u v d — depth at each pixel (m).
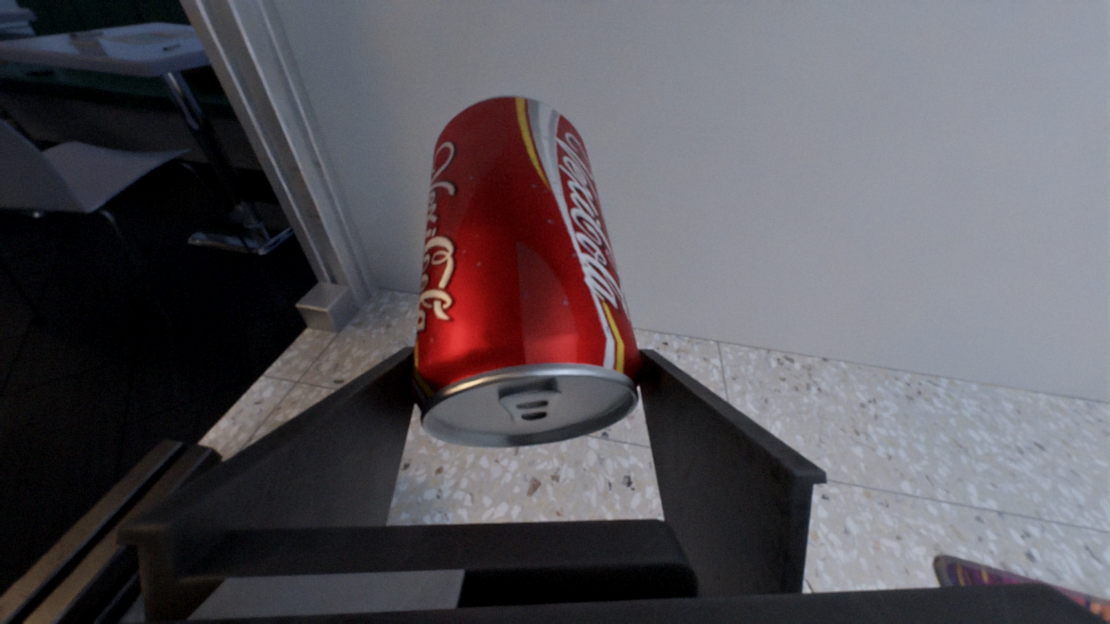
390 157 0.351
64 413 1.115
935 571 0.277
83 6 2.088
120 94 1.912
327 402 0.068
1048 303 0.337
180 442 0.277
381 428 0.086
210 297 1.498
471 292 0.095
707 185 0.319
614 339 0.095
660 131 0.297
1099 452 0.356
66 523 0.912
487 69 0.289
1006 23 0.226
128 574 0.238
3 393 1.151
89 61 1.136
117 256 1.652
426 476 0.307
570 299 0.094
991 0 0.221
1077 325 0.346
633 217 0.350
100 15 2.099
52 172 1.042
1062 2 0.216
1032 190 0.281
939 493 0.319
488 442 0.128
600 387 0.105
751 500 0.058
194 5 0.257
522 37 0.272
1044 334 0.358
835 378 0.404
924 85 0.251
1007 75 0.241
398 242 0.417
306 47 0.300
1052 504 0.317
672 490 0.090
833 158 0.289
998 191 0.285
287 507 0.053
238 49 0.271
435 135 0.330
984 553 0.287
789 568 0.050
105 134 2.155
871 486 0.321
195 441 1.074
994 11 0.223
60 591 0.212
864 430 0.360
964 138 0.267
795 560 0.050
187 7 0.259
